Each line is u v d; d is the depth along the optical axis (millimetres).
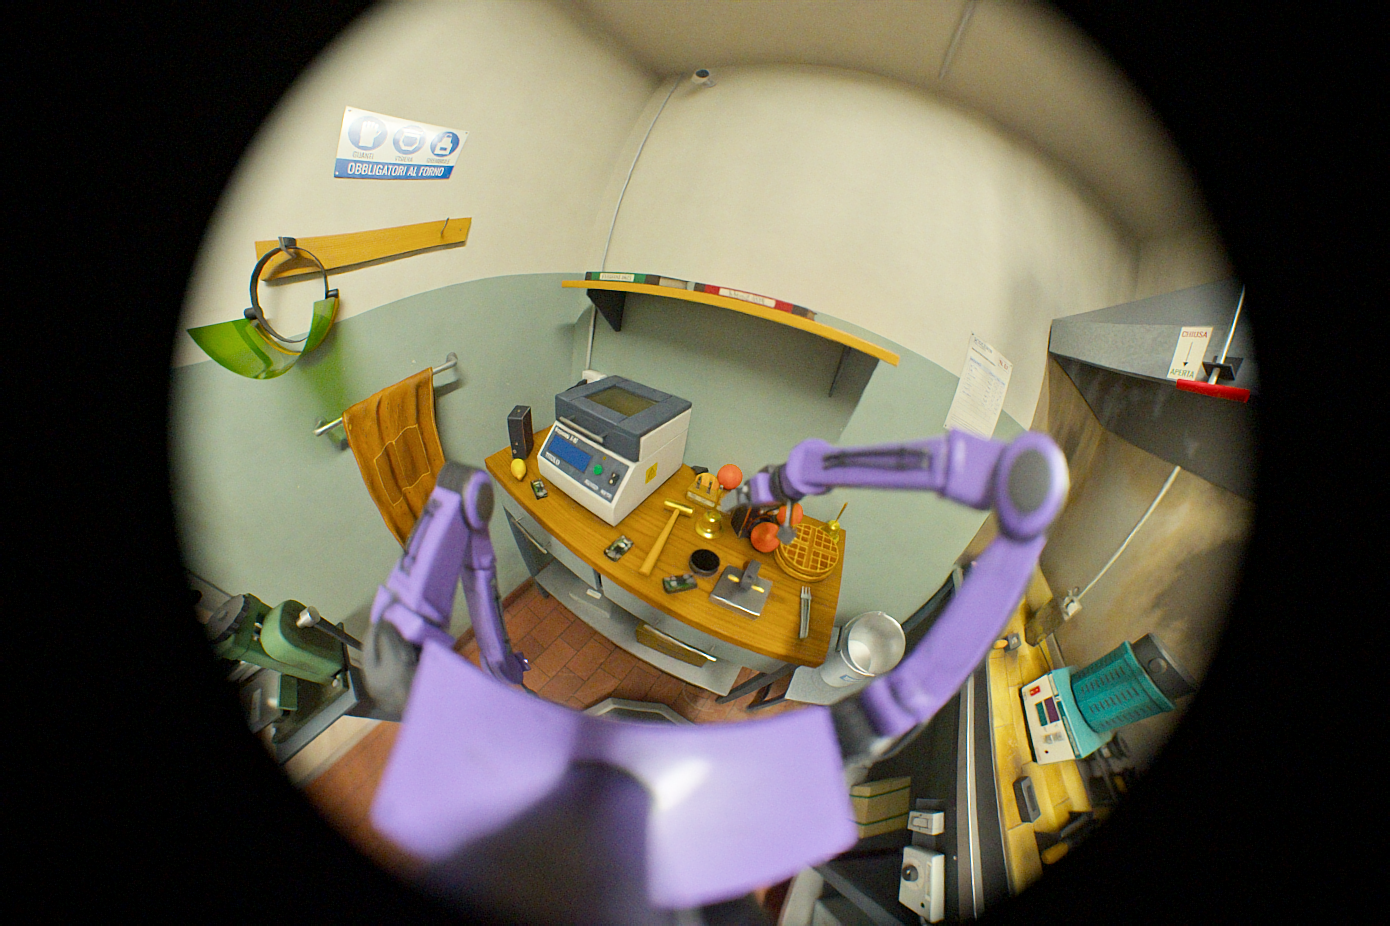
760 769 65
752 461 882
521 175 362
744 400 824
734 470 860
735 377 810
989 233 276
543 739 52
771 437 830
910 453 242
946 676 82
